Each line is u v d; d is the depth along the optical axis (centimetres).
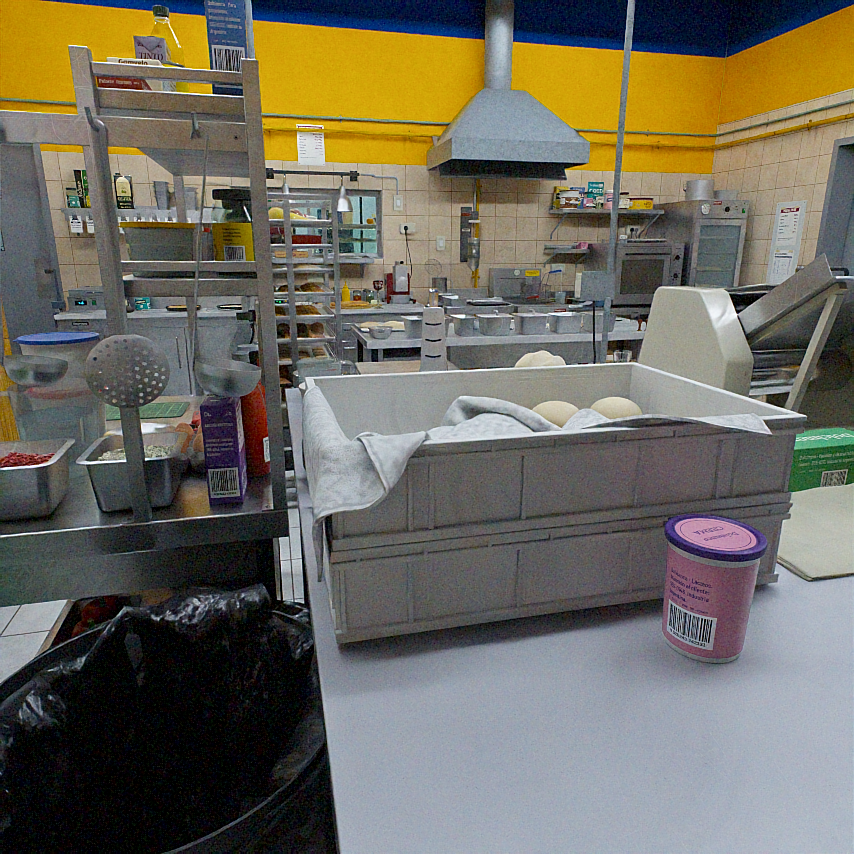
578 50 536.6
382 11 493.8
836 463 118.7
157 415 175.2
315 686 86.0
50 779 84.9
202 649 98.1
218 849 62.4
